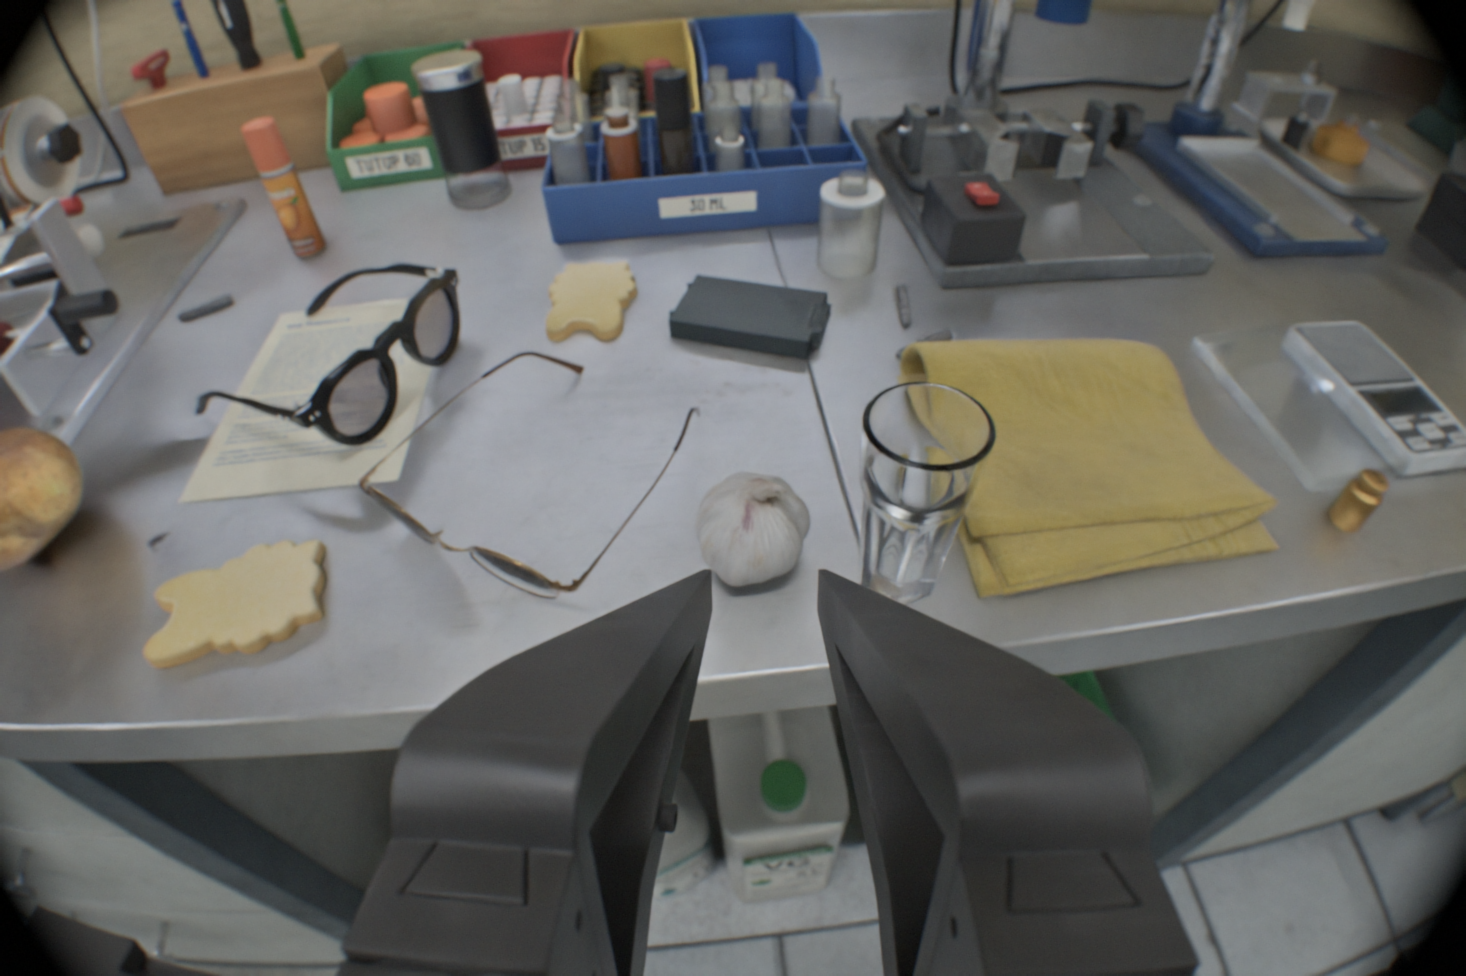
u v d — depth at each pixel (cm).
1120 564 30.8
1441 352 41.8
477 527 34.5
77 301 37.3
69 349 39.4
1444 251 50.9
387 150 60.0
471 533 34.2
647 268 50.3
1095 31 74.0
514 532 34.2
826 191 45.7
